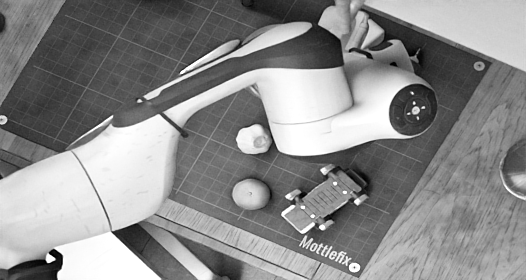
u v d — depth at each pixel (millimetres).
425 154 1550
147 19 1541
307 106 1135
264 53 1100
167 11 1540
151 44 1542
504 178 1537
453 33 968
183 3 1540
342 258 1555
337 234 1553
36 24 1543
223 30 1542
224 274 2468
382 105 1143
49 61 1542
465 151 1553
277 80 1116
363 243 1554
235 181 1550
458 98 1547
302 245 1554
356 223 1553
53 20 1540
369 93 1163
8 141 1549
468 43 983
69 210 1063
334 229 1553
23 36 1544
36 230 1063
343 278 1559
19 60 1545
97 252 1736
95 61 1542
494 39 926
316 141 1159
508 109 1551
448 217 1556
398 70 1182
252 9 1541
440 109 1547
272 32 1123
